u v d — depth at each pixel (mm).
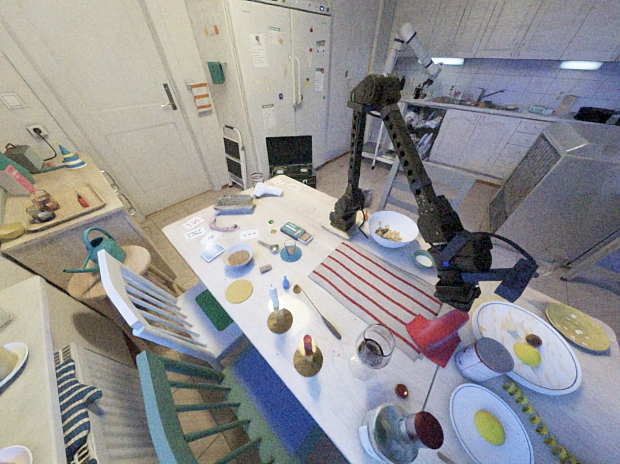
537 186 1476
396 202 1225
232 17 1414
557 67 2189
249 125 1944
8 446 353
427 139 2766
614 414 453
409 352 549
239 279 732
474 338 580
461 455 408
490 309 617
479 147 2594
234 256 783
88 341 894
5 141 1300
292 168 2135
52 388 426
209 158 2349
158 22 1562
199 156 2322
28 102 1299
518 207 1615
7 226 811
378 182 2821
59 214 921
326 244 869
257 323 612
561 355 522
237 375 743
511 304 620
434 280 731
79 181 1172
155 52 1683
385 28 2688
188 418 979
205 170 2432
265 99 1881
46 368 446
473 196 2557
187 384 516
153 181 2106
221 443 916
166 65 1749
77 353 622
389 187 1207
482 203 2433
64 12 1287
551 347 539
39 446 354
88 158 1437
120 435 565
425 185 473
